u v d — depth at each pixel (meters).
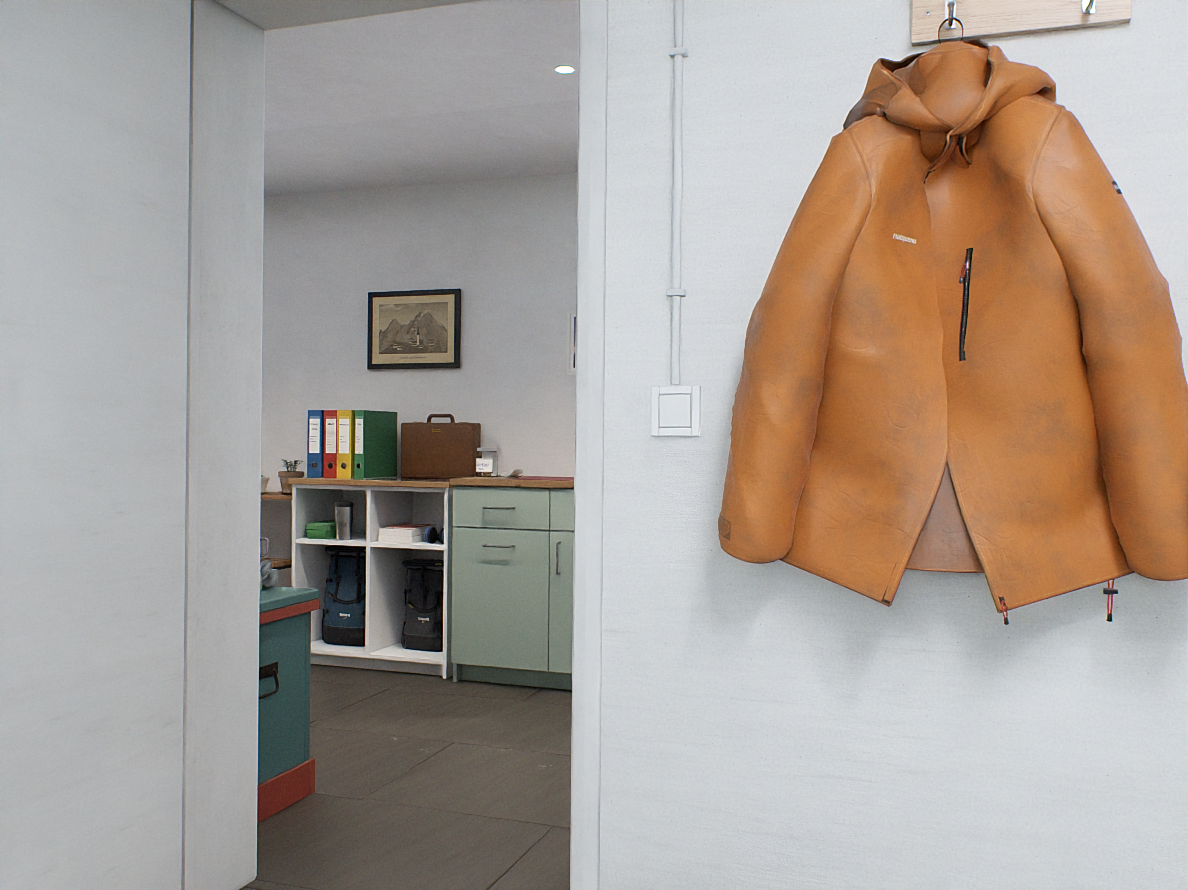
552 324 4.800
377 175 4.866
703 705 1.791
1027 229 1.453
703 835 1.790
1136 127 1.579
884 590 1.556
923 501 1.545
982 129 1.539
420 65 3.429
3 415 1.724
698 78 1.799
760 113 1.764
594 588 1.841
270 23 2.398
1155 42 1.571
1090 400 1.485
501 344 4.882
